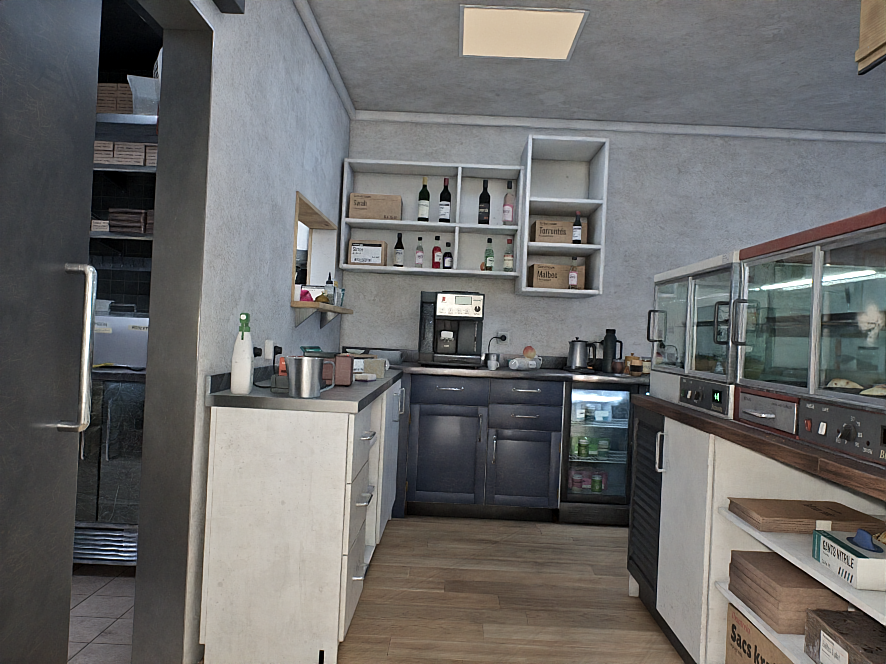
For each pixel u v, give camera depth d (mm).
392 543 3792
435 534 4000
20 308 1215
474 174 4845
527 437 4312
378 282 4951
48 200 1282
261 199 2847
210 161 2252
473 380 4318
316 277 4561
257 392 2421
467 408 4317
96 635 2529
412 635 2653
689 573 2355
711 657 2217
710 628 2218
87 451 3073
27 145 1213
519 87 4334
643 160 4943
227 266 2466
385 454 3475
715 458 2224
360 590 2690
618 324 4933
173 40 2218
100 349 3237
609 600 3108
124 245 5191
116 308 5187
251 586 2281
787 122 4760
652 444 2911
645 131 4911
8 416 1196
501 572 3409
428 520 4293
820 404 1691
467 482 4319
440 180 4943
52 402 1325
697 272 2603
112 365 3147
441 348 4544
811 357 1754
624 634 2754
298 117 3414
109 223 4789
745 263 2182
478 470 4313
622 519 4327
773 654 1887
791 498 2220
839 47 3551
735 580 2094
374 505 3350
